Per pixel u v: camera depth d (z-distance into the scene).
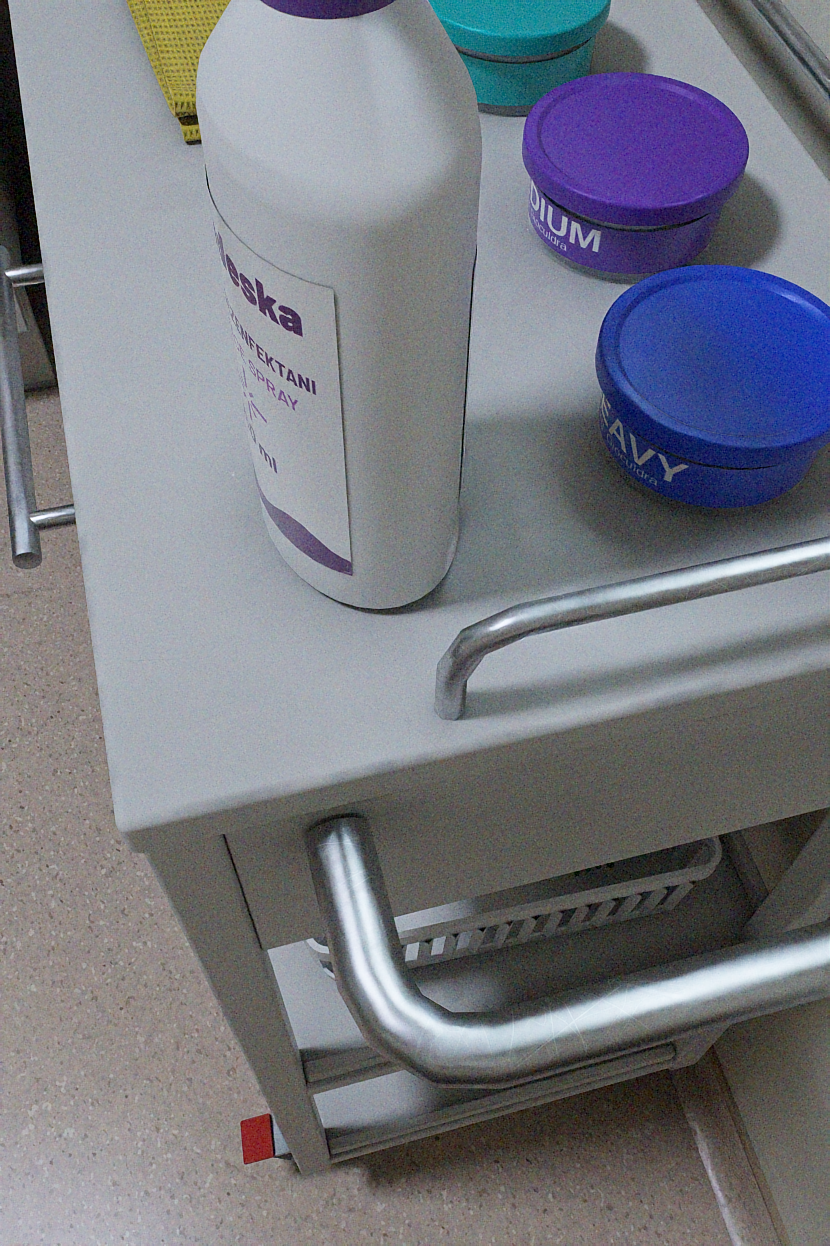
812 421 0.361
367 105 0.235
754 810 0.469
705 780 0.427
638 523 0.389
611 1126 1.029
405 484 0.315
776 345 0.381
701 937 0.715
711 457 0.359
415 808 0.380
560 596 0.319
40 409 1.505
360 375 0.279
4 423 0.513
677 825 0.460
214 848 0.360
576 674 0.356
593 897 0.639
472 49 0.488
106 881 1.152
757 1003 0.339
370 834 0.371
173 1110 1.034
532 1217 0.989
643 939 0.715
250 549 0.382
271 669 0.356
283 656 0.359
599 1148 1.019
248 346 0.299
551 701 0.351
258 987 0.485
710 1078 1.004
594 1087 0.914
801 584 0.375
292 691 0.352
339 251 0.249
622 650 0.361
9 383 0.526
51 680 1.279
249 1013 0.512
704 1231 0.984
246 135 0.243
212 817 0.335
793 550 0.327
